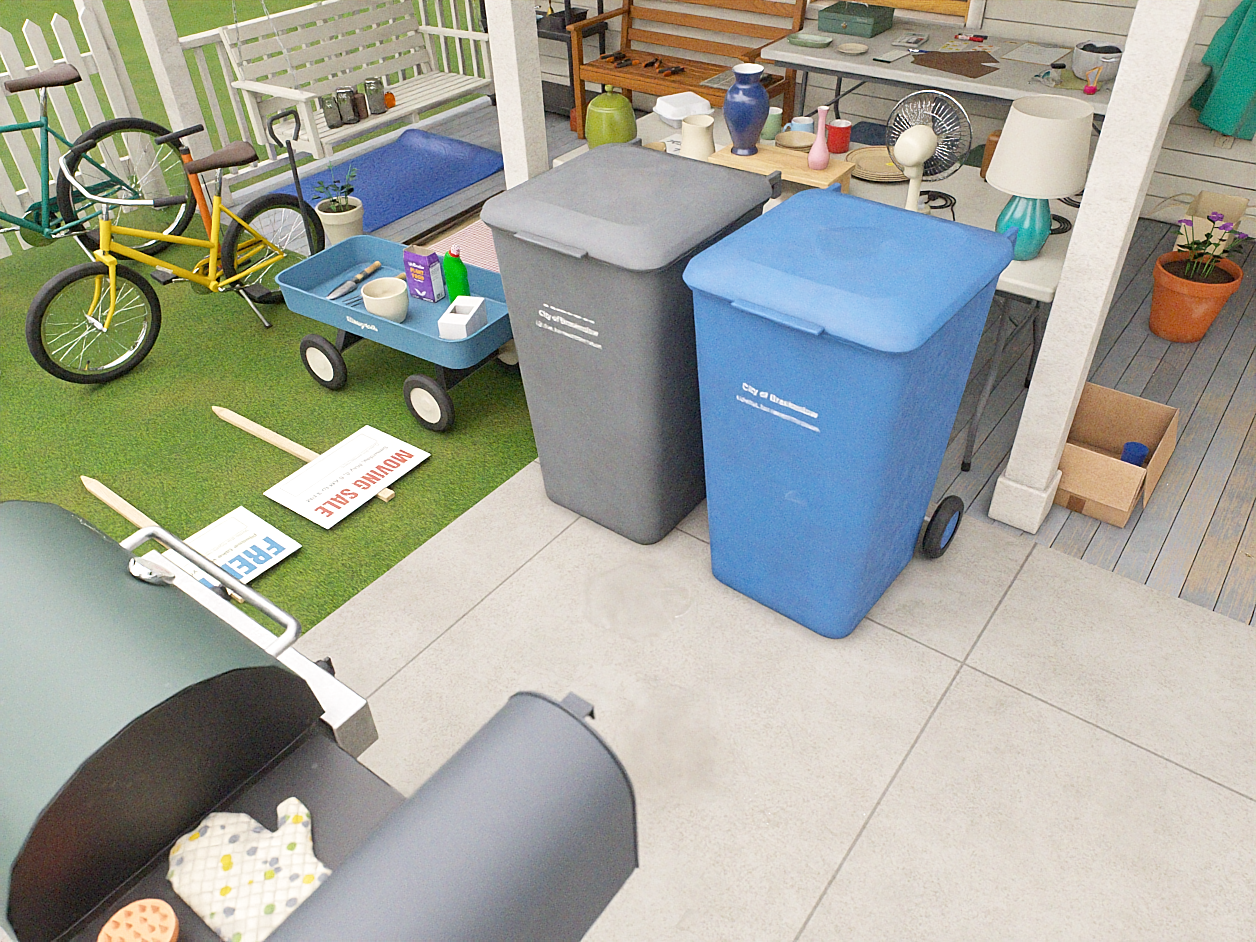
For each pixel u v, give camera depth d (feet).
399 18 27.060
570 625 8.813
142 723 3.767
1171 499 9.974
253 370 12.469
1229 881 6.760
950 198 10.200
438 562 9.523
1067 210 9.919
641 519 9.392
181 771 4.021
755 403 7.508
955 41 14.970
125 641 4.101
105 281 14.596
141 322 13.558
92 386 12.264
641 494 9.157
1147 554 9.344
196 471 10.802
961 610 8.830
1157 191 15.023
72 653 4.027
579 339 8.346
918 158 8.949
